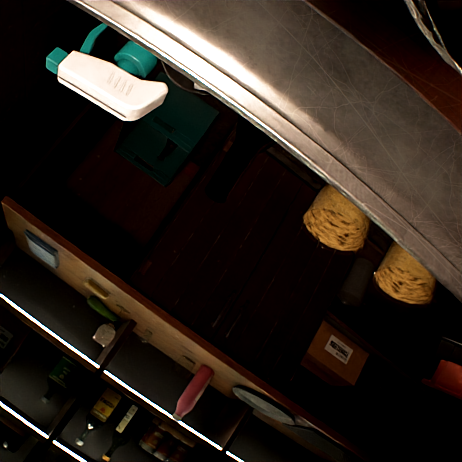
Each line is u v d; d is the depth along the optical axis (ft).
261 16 0.768
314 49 0.756
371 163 0.891
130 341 7.226
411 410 5.952
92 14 0.959
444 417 5.683
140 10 0.943
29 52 4.409
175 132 6.374
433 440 5.573
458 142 0.695
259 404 6.102
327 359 5.946
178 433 6.216
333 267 5.936
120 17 0.951
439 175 0.783
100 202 7.702
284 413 5.629
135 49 1.211
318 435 5.414
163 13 0.912
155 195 7.878
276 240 5.893
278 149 6.432
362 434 6.653
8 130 5.331
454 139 0.696
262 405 6.036
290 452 7.155
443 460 5.524
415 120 0.727
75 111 7.321
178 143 6.339
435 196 0.832
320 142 0.946
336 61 0.745
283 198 6.056
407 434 5.704
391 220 0.937
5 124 5.128
